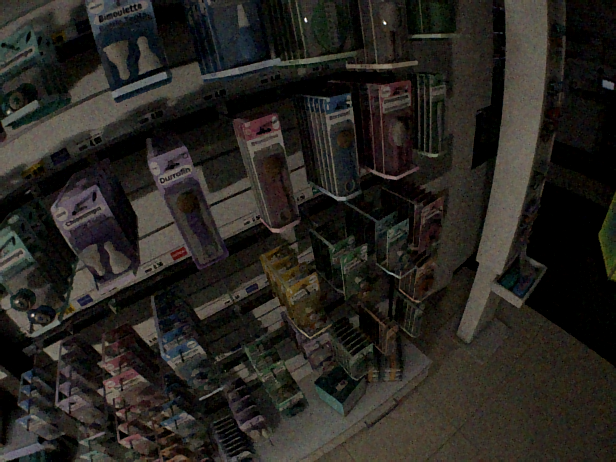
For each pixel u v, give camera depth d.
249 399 0.840
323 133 0.488
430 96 0.563
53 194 0.470
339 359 1.038
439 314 1.733
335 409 1.115
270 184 0.454
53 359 0.591
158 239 0.649
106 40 0.249
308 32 0.374
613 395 0.902
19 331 0.504
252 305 0.857
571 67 2.998
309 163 0.593
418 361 1.248
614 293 1.401
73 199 0.305
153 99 0.513
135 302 0.642
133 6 0.246
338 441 1.100
